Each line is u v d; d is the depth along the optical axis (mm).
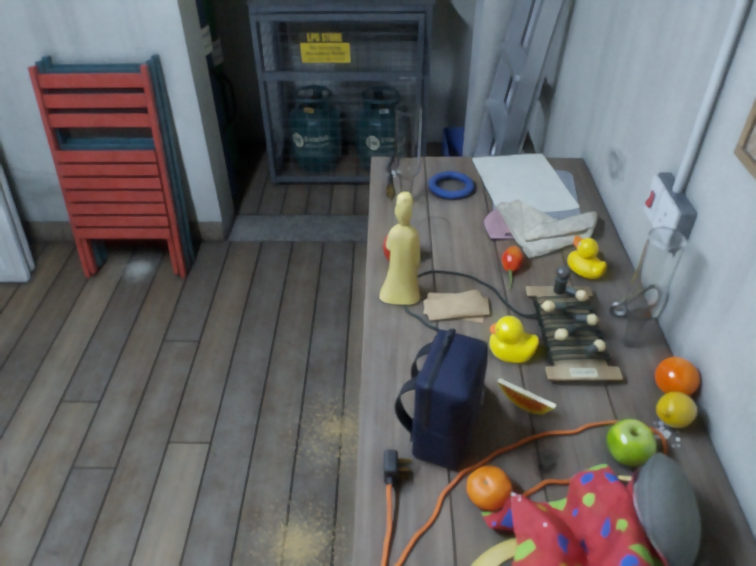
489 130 2511
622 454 1010
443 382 933
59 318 2551
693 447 1073
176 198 2589
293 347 2426
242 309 2588
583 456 1061
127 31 2306
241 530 1863
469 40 3270
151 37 2320
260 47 2834
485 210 1615
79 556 1801
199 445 2090
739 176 1005
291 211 3123
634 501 881
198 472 2012
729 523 967
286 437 2113
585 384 1180
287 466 2028
